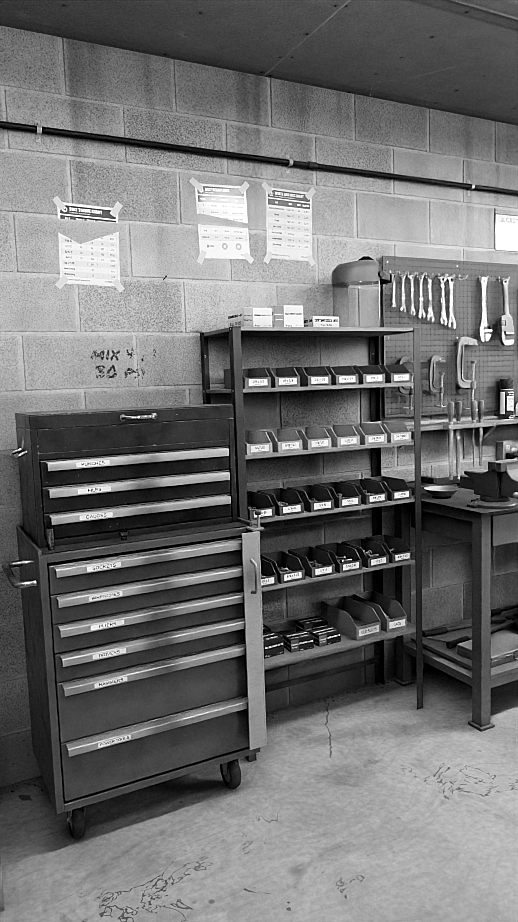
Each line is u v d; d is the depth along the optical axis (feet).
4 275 7.711
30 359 7.906
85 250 8.086
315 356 9.648
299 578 8.677
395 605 9.805
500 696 10.042
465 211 10.676
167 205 8.494
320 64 8.644
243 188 8.938
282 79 9.045
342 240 9.694
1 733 8.103
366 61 8.605
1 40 7.495
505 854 6.731
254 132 8.946
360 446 8.919
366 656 10.501
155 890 6.410
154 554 6.932
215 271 8.855
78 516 6.793
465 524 9.317
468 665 9.476
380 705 9.891
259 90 8.932
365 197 9.814
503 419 11.048
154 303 8.521
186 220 8.621
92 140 8.022
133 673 6.909
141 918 6.078
